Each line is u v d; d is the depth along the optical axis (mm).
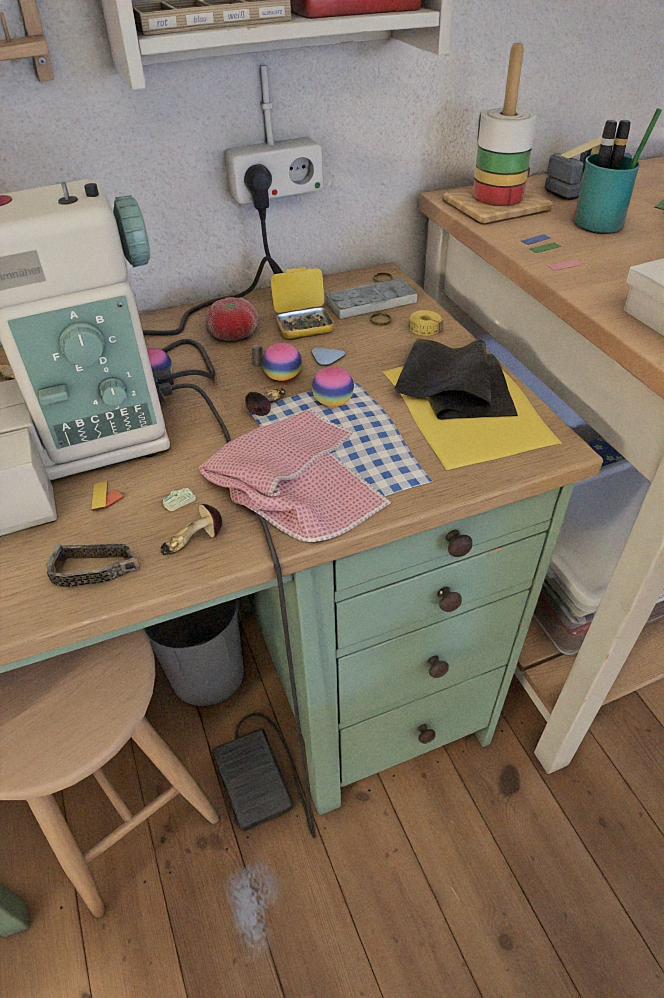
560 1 955
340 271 1123
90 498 728
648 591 858
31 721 840
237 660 1334
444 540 779
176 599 636
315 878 1126
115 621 624
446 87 982
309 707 917
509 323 978
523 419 810
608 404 824
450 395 829
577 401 880
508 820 1188
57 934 1065
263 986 1011
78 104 821
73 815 1207
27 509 675
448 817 1195
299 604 751
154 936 1064
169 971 1027
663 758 1260
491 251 921
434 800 1218
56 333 628
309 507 682
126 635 933
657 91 1116
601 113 1105
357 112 959
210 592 648
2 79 772
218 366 908
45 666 898
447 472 746
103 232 593
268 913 1087
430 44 812
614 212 915
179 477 749
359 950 1045
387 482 735
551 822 1182
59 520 705
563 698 1110
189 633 1433
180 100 862
